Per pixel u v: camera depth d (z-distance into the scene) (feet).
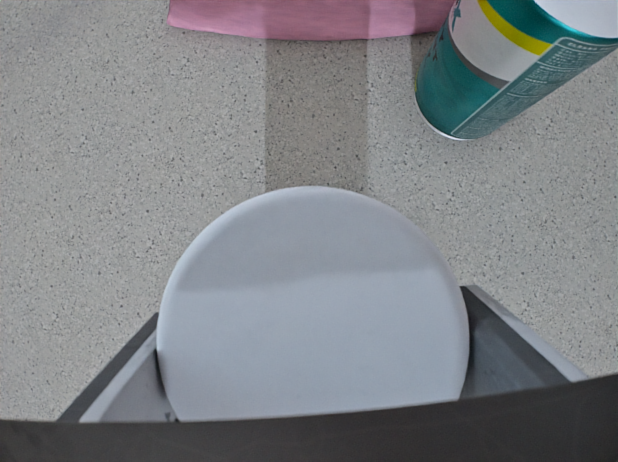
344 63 0.884
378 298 0.262
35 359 0.890
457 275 0.865
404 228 0.263
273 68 0.889
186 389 0.264
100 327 0.886
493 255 0.863
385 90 0.880
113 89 0.900
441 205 0.870
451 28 0.592
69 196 0.897
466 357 0.261
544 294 0.857
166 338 0.266
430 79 0.735
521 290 0.859
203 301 0.265
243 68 0.891
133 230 0.890
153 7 0.903
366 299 0.262
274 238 0.265
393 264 0.262
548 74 0.499
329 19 0.833
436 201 0.870
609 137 0.861
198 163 0.889
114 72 0.901
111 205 0.893
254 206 0.267
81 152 0.899
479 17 0.497
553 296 0.856
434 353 0.260
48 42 0.910
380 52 0.883
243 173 0.885
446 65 0.648
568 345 0.852
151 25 0.901
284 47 0.890
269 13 0.844
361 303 0.262
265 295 0.264
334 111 0.882
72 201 0.896
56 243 0.895
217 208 0.885
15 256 0.898
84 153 0.898
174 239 0.886
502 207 0.865
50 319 0.891
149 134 0.894
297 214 0.265
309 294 0.263
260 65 0.890
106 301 0.887
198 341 0.265
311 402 0.261
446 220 0.868
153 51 0.899
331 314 0.263
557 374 0.190
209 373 0.264
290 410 0.262
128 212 0.891
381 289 0.262
